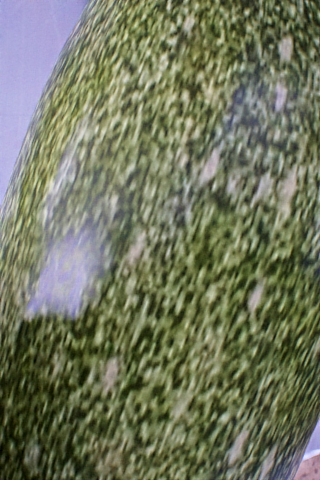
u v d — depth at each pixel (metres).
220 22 0.134
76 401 0.145
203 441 0.145
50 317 0.145
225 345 0.140
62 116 0.146
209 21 0.134
